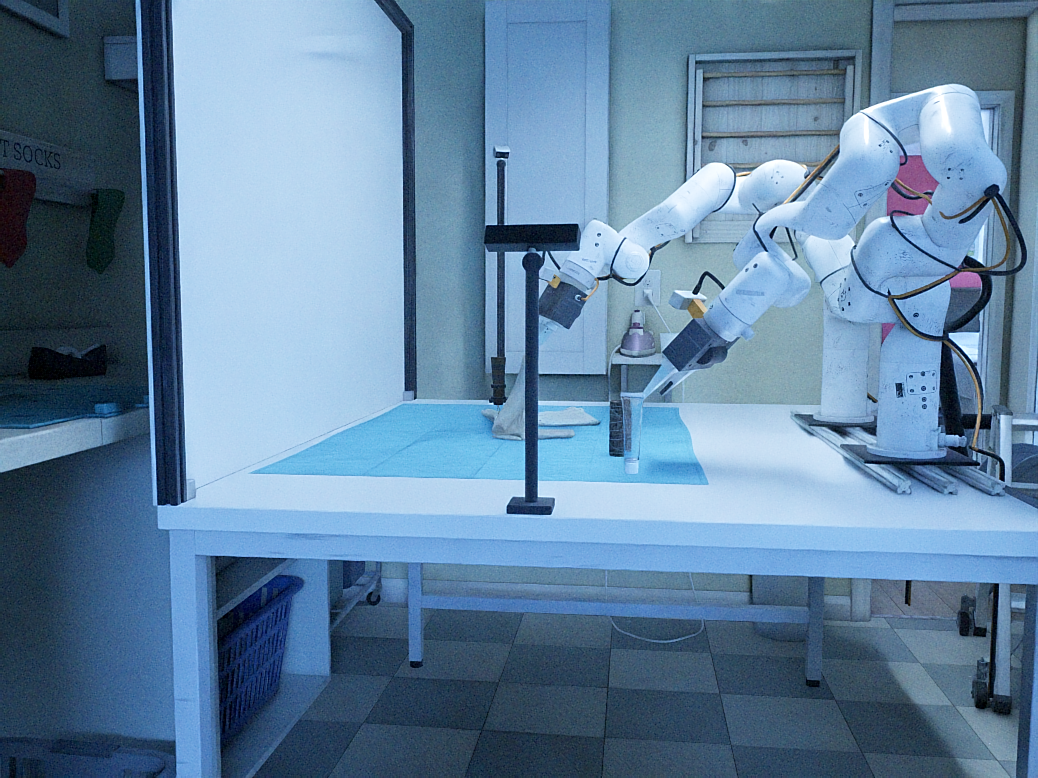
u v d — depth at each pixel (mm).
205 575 1347
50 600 1804
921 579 1198
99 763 1694
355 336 2238
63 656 1811
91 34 2366
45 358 1924
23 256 2116
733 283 1559
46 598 1804
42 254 2183
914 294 1508
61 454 1194
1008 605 2492
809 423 2008
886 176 1383
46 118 2191
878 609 3339
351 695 2595
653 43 3128
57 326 2244
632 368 3236
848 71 3017
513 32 3056
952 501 1342
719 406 2587
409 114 2660
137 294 2603
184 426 1314
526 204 3102
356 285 2240
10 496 1794
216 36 1467
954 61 4614
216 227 1477
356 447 1827
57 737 1829
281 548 1296
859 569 1206
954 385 3683
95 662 1804
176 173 1281
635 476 1526
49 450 1169
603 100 3033
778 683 2685
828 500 1347
